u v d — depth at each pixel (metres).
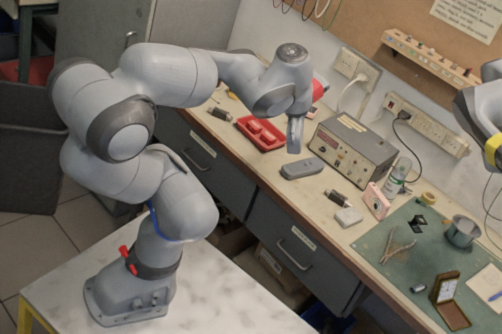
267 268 1.864
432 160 1.690
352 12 1.744
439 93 1.602
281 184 1.466
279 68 1.084
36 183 2.101
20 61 2.283
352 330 1.917
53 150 2.009
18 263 2.004
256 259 1.899
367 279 1.284
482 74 1.140
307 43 1.925
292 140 1.201
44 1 2.161
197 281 1.337
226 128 1.607
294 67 1.080
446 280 1.251
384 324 1.985
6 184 2.079
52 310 1.156
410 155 1.741
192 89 0.893
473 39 1.494
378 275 1.290
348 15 1.757
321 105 1.911
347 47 1.811
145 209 2.092
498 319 1.289
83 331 1.139
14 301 1.876
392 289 1.266
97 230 2.247
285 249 1.485
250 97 1.093
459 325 1.231
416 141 1.713
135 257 1.172
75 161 0.845
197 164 1.675
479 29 1.475
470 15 1.483
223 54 1.095
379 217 1.455
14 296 1.892
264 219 1.516
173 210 1.027
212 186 1.648
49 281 1.211
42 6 2.196
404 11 1.617
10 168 2.031
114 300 1.155
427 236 1.471
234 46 2.189
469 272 1.400
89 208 2.332
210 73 0.923
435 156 1.680
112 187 0.896
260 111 1.095
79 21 2.097
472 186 1.618
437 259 1.403
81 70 0.833
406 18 1.618
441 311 1.250
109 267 1.203
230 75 1.133
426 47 1.589
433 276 1.344
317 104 1.908
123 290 1.163
